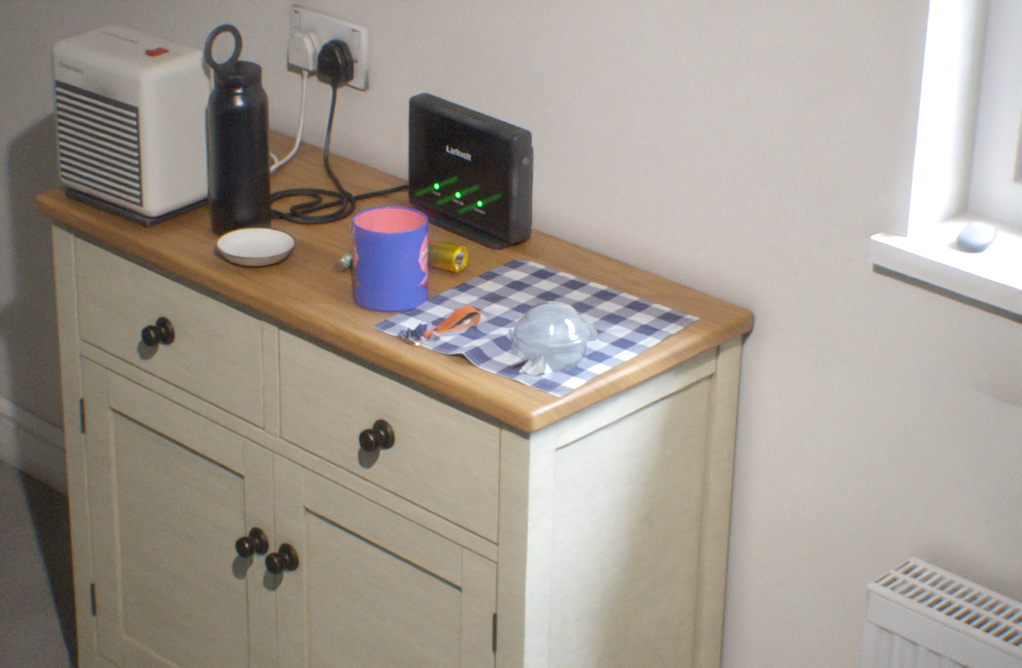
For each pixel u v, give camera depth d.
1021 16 2.686
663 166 2.960
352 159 3.361
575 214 3.089
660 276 3.008
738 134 2.862
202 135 3.117
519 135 3.010
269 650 3.168
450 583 2.878
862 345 2.825
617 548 2.902
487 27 3.100
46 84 3.821
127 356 3.196
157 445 3.223
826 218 2.806
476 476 2.775
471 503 2.795
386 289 2.879
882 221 2.751
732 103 2.854
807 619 3.016
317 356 2.914
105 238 3.123
